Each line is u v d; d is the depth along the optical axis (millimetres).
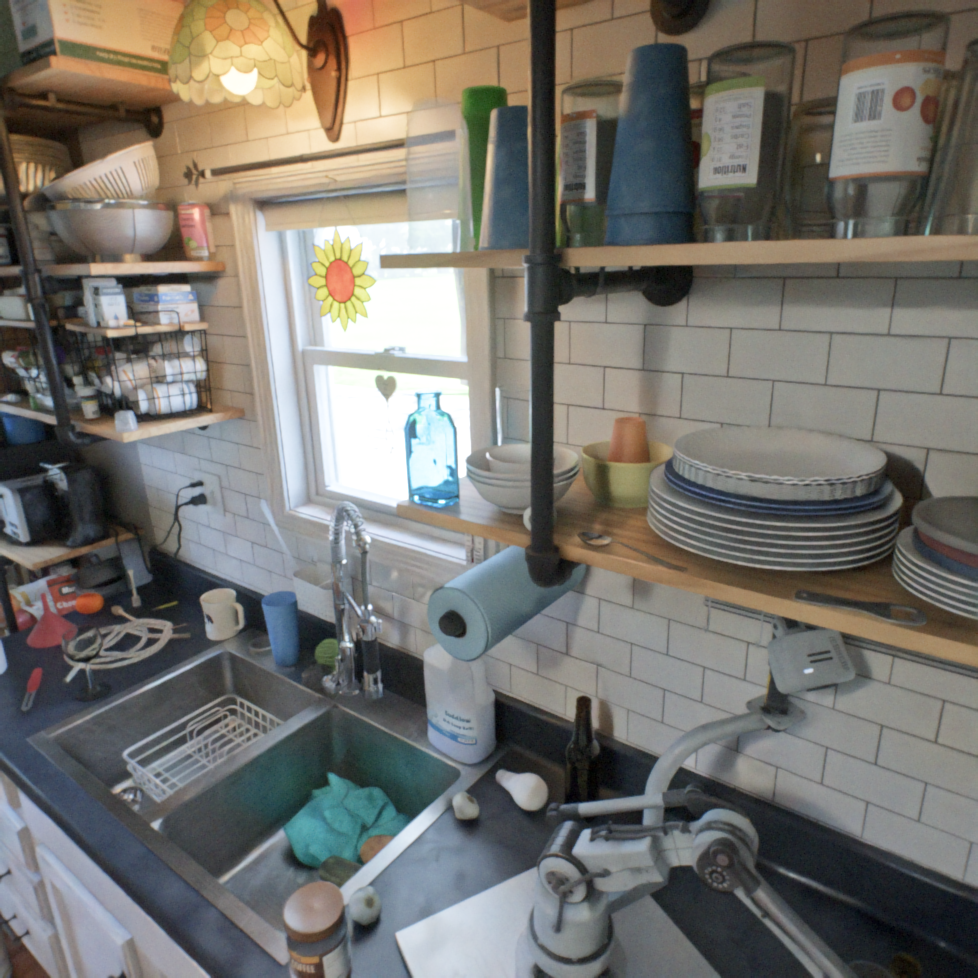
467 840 1161
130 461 2087
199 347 1587
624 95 673
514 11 961
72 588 2173
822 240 584
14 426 2099
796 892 1052
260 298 1502
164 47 1369
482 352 1179
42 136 1856
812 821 1056
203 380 1734
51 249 1485
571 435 1136
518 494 883
